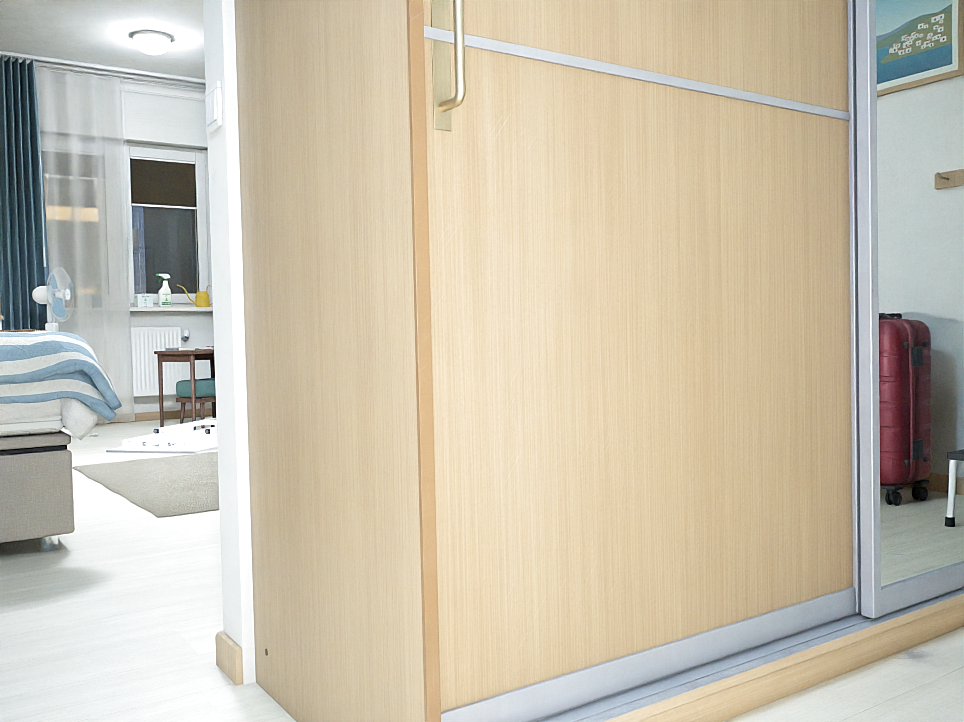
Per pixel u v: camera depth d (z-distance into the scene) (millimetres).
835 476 1647
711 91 1439
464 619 1186
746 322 1500
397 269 1113
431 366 1082
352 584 1264
